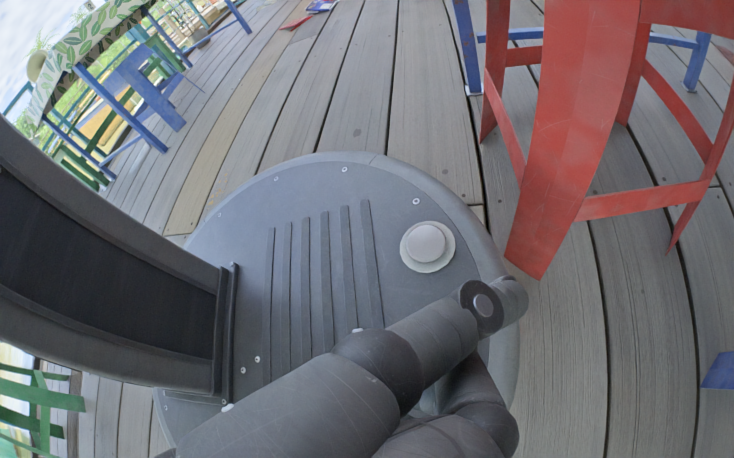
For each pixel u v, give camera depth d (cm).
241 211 35.5
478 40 50.2
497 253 22.8
